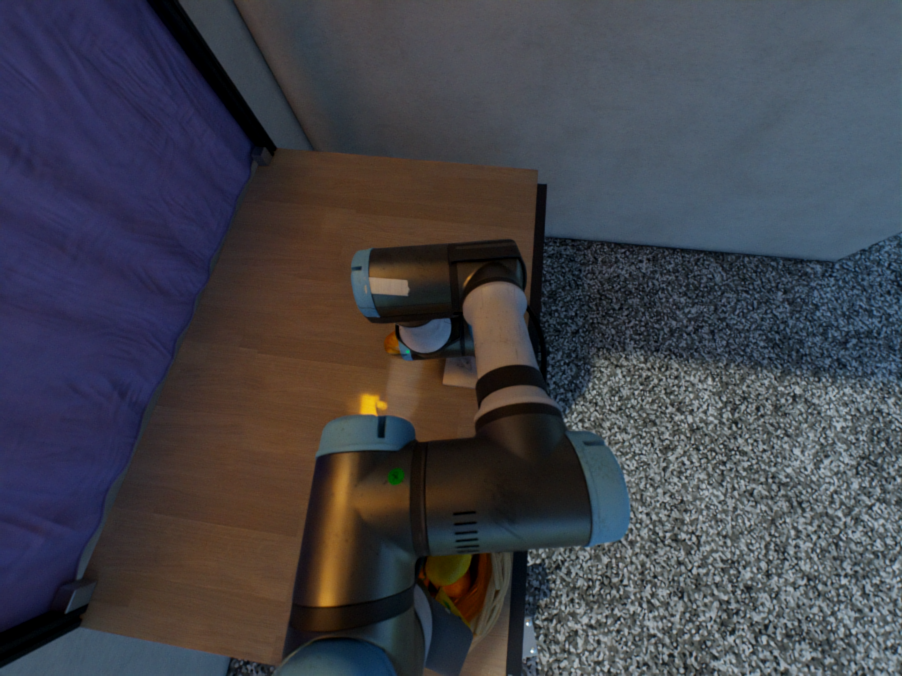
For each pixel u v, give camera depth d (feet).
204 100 2.415
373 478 0.500
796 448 4.561
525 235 2.643
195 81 2.325
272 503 2.038
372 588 0.433
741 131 3.522
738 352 5.032
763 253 5.513
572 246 5.731
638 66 3.043
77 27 1.651
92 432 1.921
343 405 2.228
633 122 3.572
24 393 1.623
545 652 3.889
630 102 3.369
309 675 0.346
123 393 2.090
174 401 2.266
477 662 1.757
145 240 2.066
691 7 2.596
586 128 3.709
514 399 0.586
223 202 2.665
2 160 1.428
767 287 5.380
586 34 2.853
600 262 5.612
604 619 3.980
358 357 2.338
